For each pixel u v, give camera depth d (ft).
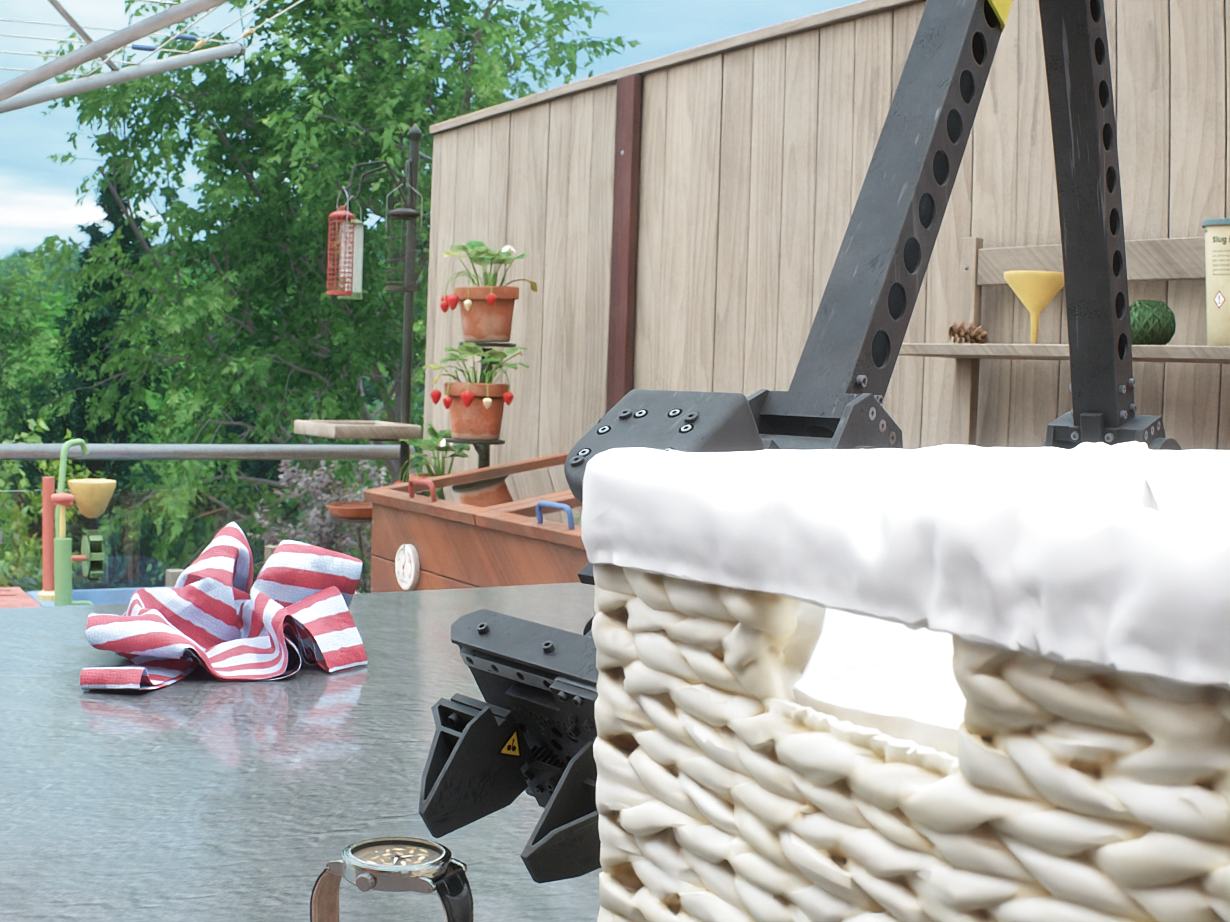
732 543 1.223
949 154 2.416
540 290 12.241
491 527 8.382
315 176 37.710
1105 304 2.998
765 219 9.702
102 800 2.472
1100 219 2.950
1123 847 0.904
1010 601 0.964
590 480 1.440
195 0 6.480
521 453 12.531
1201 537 0.844
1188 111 6.830
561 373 11.973
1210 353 6.099
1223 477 1.732
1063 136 2.948
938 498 1.024
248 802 2.525
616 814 1.488
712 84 10.169
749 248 9.852
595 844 1.742
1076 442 3.162
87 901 1.978
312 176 37.757
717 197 10.142
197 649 3.491
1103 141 2.993
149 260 39.885
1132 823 0.912
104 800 2.473
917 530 1.037
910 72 2.473
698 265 10.339
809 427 2.286
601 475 1.420
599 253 11.461
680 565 1.309
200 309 37.853
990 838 1.020
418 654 3.986
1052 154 7.596
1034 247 7.521
